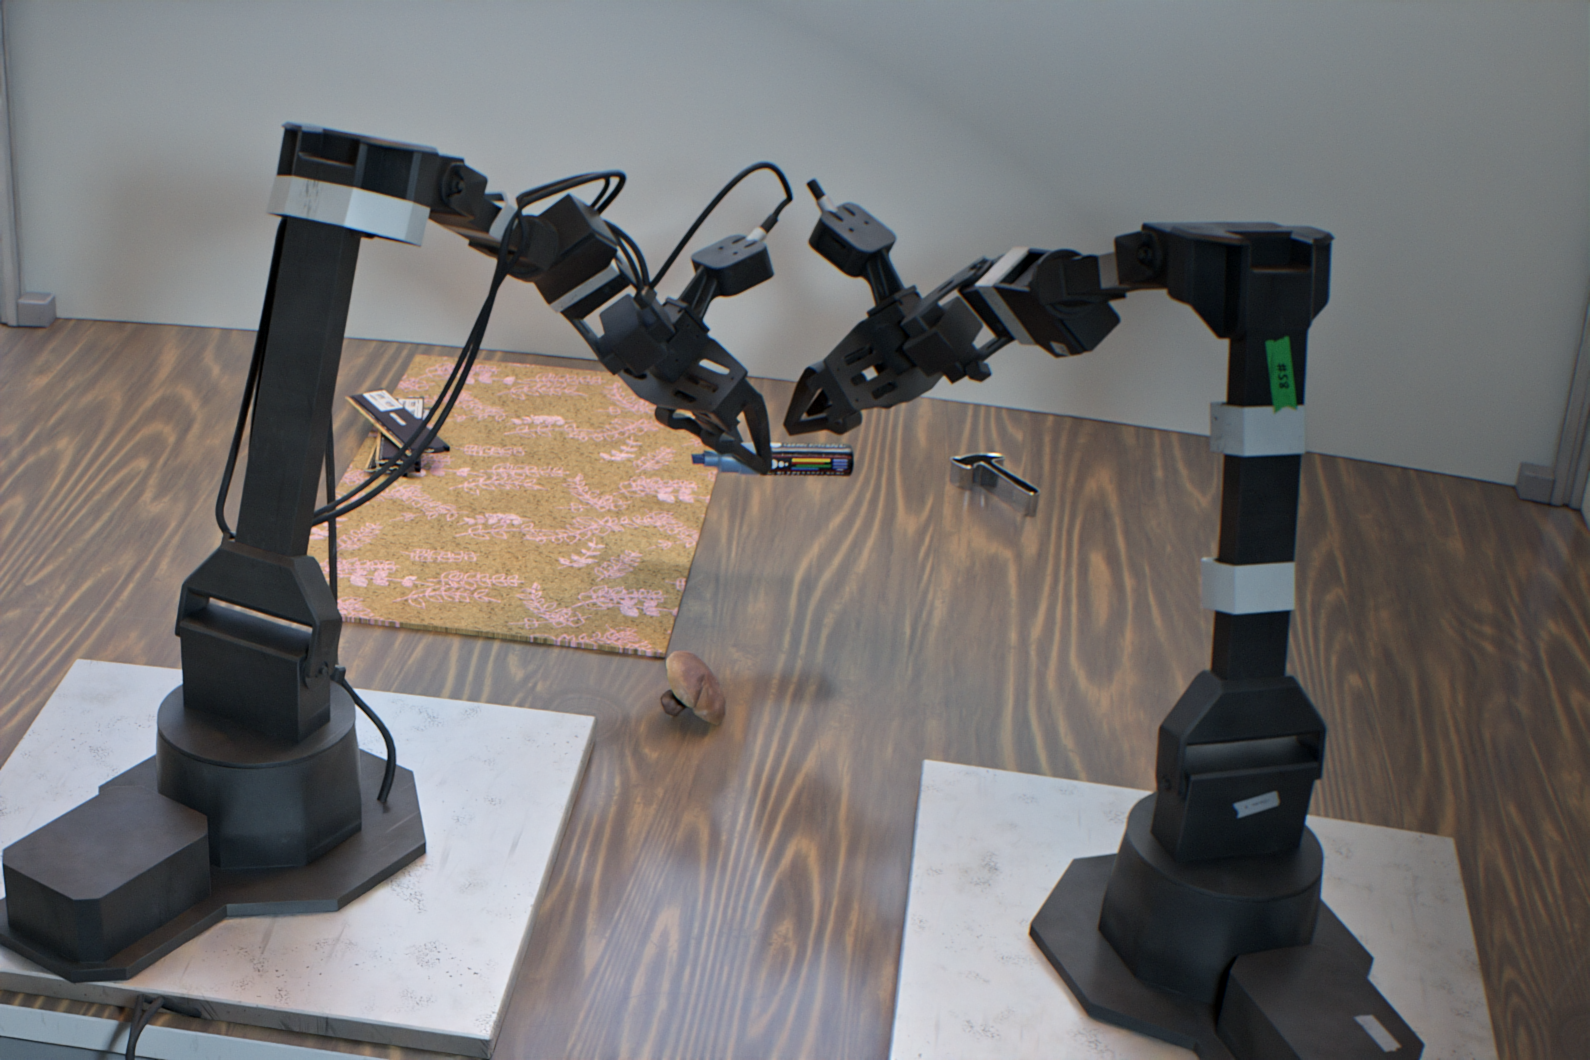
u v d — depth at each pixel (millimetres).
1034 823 1627
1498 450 2098
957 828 1622
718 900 1589
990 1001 1473
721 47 2081
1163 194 2052
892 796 1685
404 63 2162
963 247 2133
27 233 2353
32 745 1719
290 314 1474
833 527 2011
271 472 1508
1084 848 1603
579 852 1634
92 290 2374
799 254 2179
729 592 1919
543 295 1699
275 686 1541
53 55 2235
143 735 1727
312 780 1553
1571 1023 1475
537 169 2193
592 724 1730
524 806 1647
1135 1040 1441
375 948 1524
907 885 1600
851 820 1661
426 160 1434
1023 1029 1451
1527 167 1937
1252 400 1318
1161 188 2049
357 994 1488
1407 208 1993
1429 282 2026
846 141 2103
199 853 1530
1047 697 1791
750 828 1654
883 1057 1460
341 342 1481
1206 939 1433
